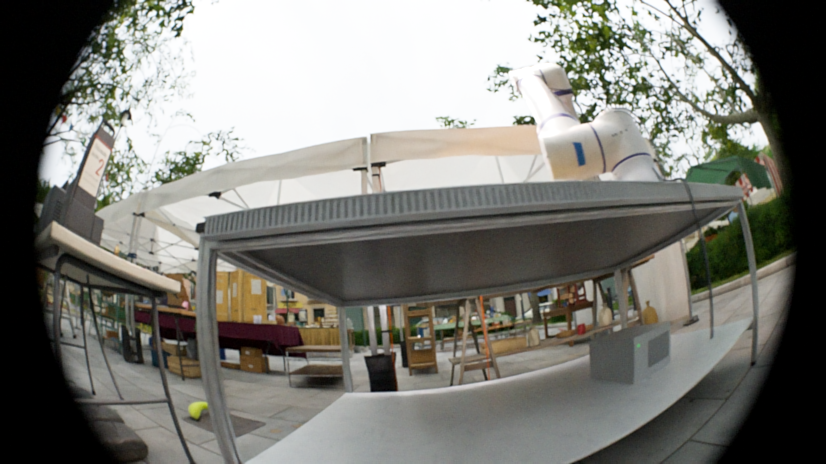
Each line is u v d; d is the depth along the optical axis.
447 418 0.919
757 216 1.549
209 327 0.454
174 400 1.156
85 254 0.288
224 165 2.403
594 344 1.002
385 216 0.473
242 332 3.483
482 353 2.483
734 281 1.823
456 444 0.646
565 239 0.834
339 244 0.673
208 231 0.472
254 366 3.456
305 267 0.855
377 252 0.762
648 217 0.712
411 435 0.763
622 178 0.647
